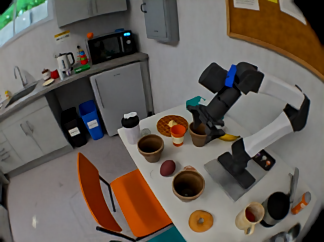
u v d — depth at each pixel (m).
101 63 1.521
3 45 0.994
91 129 1.835
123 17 1.719
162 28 0.995
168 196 0.567
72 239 0.979
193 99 0.972
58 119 1.618
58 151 1.766
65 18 1.155
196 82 1.091
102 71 1.507
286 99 0.323
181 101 1.384
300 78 0.392
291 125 0.355
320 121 0.336
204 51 0.881
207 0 0.633
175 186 0.524
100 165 1.643
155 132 0.859
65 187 1.425
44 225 1.042
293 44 0.342
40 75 1.598
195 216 0.465
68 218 1.147
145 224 0.741
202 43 0.862
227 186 0.544
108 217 0.574
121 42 1.479
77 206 1.256
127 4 1.479
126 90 1.695
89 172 0.724
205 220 0.450
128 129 0.732
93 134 1.892
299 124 0.328
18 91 1.474
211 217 0.452
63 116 1.820
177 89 1.365
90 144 1.916
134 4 1.345
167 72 1.398
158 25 1.018
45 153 1.610
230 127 0.825
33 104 1.264
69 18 1.179
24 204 1.193
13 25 1.004
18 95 1.439
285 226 0.332
